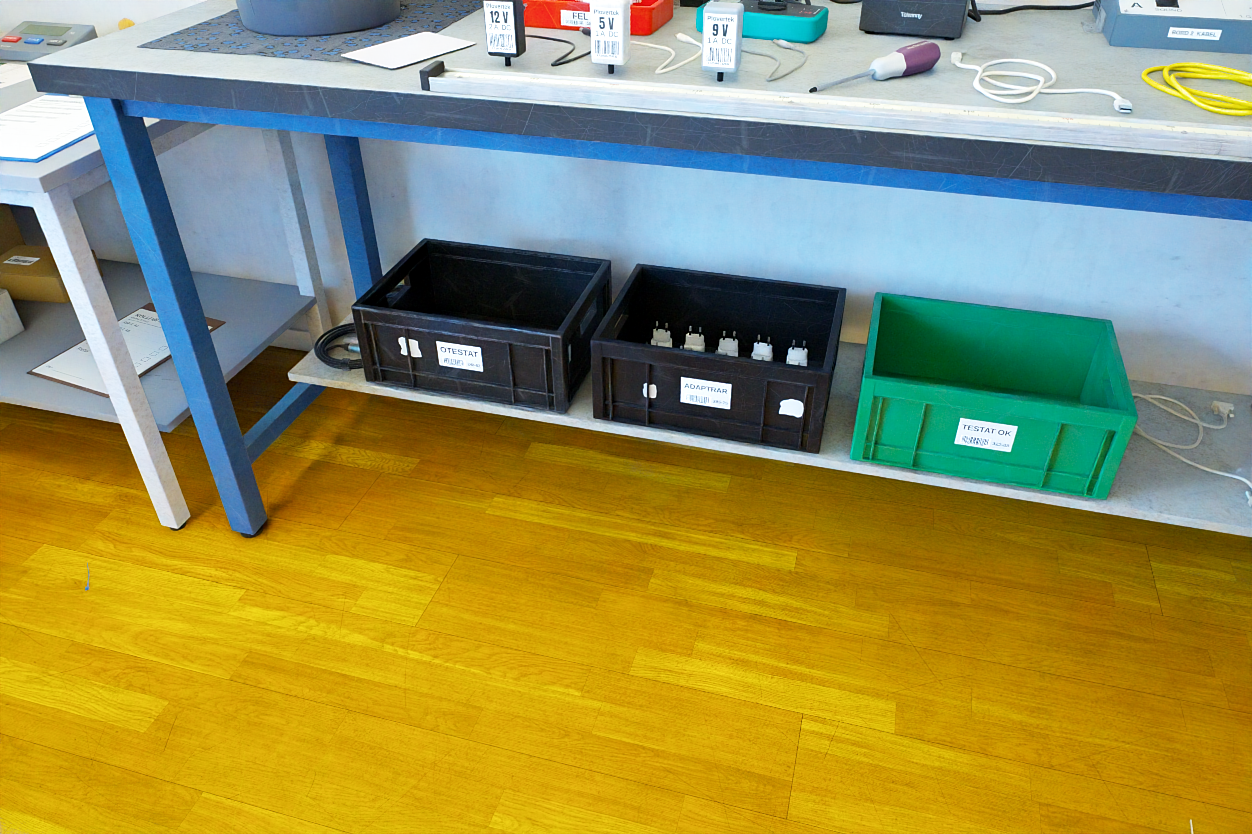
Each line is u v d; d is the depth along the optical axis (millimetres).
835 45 1279
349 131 1240
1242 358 1732
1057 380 1680
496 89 1097
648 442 2041
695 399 1582
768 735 1433
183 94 1208
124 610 1653
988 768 1383
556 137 1100
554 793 1356
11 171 1360
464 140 1201
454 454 2012
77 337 1995
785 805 1338
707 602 1657
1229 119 1015
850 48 1266
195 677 1531
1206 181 935
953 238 1754
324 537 1802
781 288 1726
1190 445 1580
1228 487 1500
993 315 1643
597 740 1428
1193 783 1360
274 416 1821
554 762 1398
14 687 1518
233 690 1510
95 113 1322
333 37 1331
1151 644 1571
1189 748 1407
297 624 1623
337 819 1325
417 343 1680
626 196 1889
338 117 1165
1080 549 1758
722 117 1035
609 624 1617
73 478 1955
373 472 1964
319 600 1668
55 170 1366
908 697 1488
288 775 1383
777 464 1974
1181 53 1234
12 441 2063
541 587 1690
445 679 1524
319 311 2161
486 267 1880
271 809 1339
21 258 2151
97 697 1500
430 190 2007
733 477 1940
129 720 1464
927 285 1821
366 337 1695
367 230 2015
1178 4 1248
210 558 1758
